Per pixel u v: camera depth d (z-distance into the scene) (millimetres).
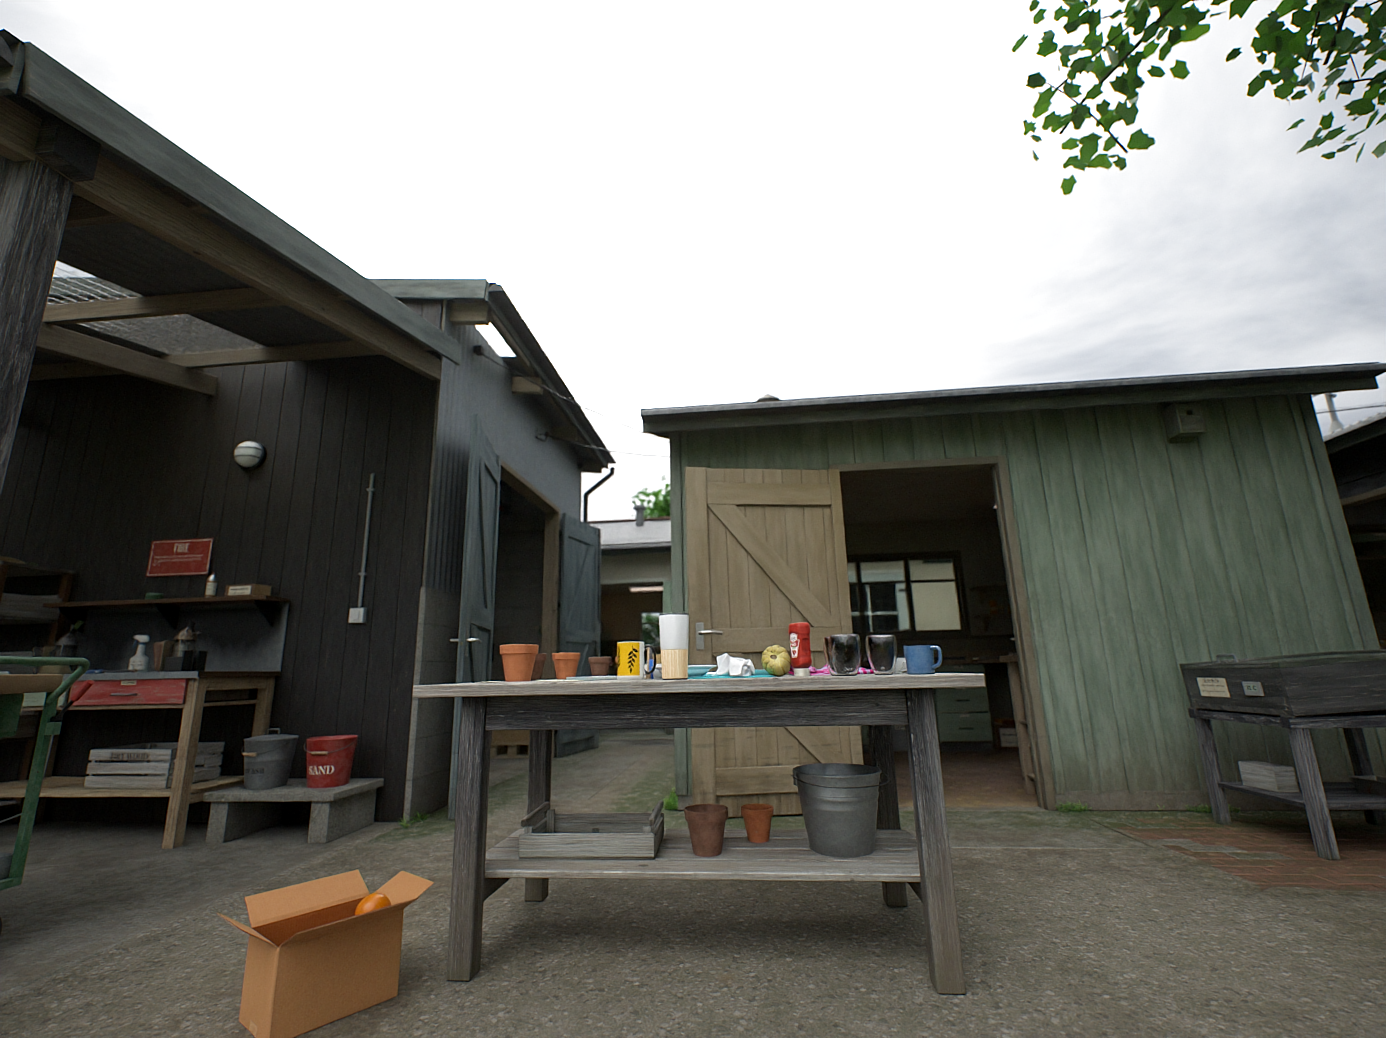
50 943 2024
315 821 3217
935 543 7076
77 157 1890
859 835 1904
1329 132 3525
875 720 1763
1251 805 3460
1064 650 3747
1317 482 3797
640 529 10296
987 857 2713
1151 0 3625
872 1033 1427
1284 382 3697
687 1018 1505
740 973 1723
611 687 1778
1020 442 4059
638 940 1950
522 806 3982
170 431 4386
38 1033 1502
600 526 11047
